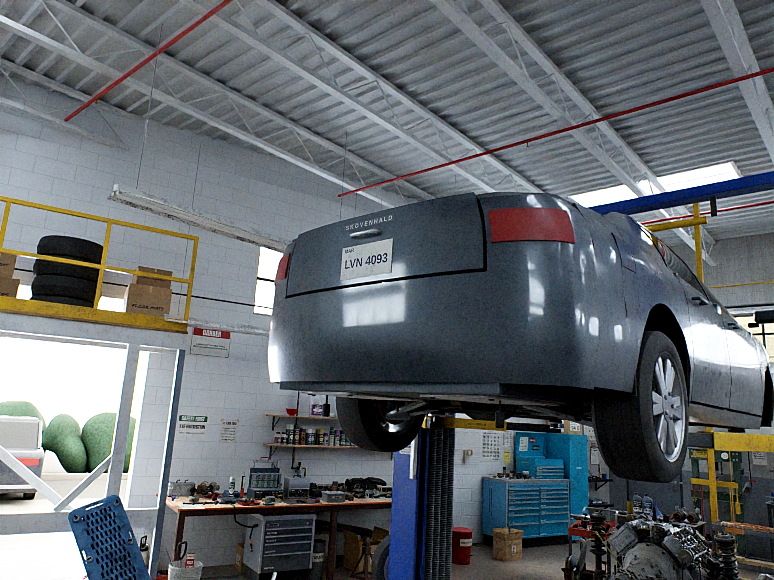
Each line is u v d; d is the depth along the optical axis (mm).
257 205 7787
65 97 6692
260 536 6175
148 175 7069
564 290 2057
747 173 7650
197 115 6015
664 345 2618
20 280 6184
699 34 5040
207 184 7454
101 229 6692
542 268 2079
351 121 6955
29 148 6415
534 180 8346
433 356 2212
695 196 4388
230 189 7613
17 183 6302
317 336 2648
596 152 6316
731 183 4241
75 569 6346
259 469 6769
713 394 3278
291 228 8010
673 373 2732
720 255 10289
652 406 2425
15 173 6306
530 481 8954
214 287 7306
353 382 2545
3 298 5382
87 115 6792
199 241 7289
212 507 5912
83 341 6351
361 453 8082
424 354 2237
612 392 2394
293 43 5547
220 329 6552
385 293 2414
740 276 10017
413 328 2284
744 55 5206
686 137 6868
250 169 7809
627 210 4740
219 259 7394
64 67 6176
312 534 6452
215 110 6820
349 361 2491
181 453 6803
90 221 6641
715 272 10289
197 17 5235
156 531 5793
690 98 6075
